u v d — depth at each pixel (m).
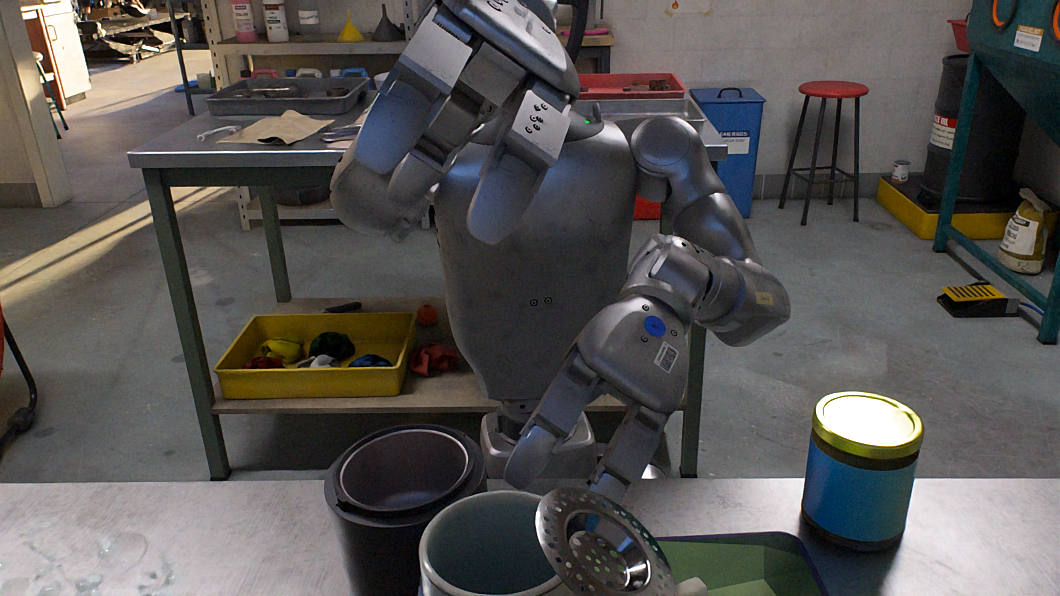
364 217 0.622
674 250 0.643
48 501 0.665
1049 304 2.734
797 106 4.089
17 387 2.641
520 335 0.862
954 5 3.887
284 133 1.842
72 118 6.447
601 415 2.421
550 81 0.408
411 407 2.070
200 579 0.581
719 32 3.952
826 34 3.948
